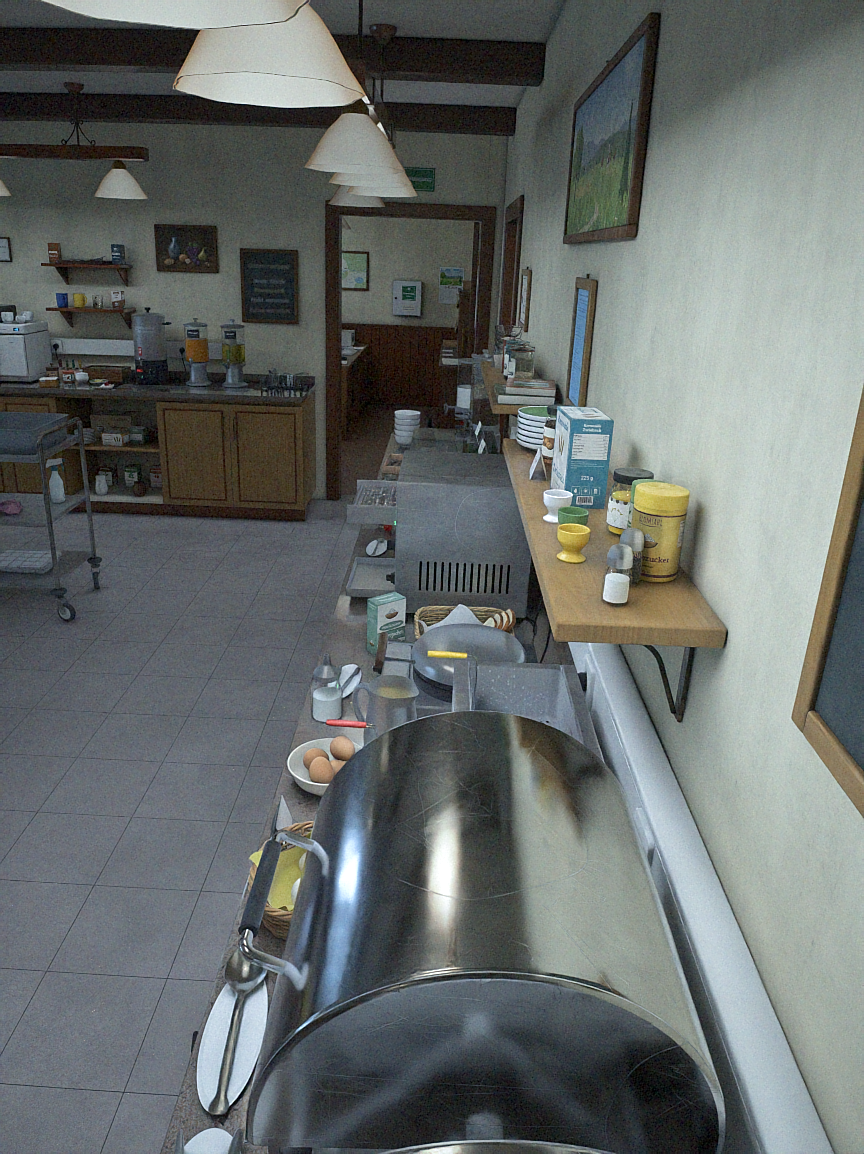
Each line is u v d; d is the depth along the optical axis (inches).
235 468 225.14
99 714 133.39
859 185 28.36
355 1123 26.38
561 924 26.18
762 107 37.66
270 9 35.40
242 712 136.00
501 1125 26.32
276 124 194.59
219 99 55.74
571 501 54.32
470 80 137.34
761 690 35.48
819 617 28.86
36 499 172.31
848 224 29.11
